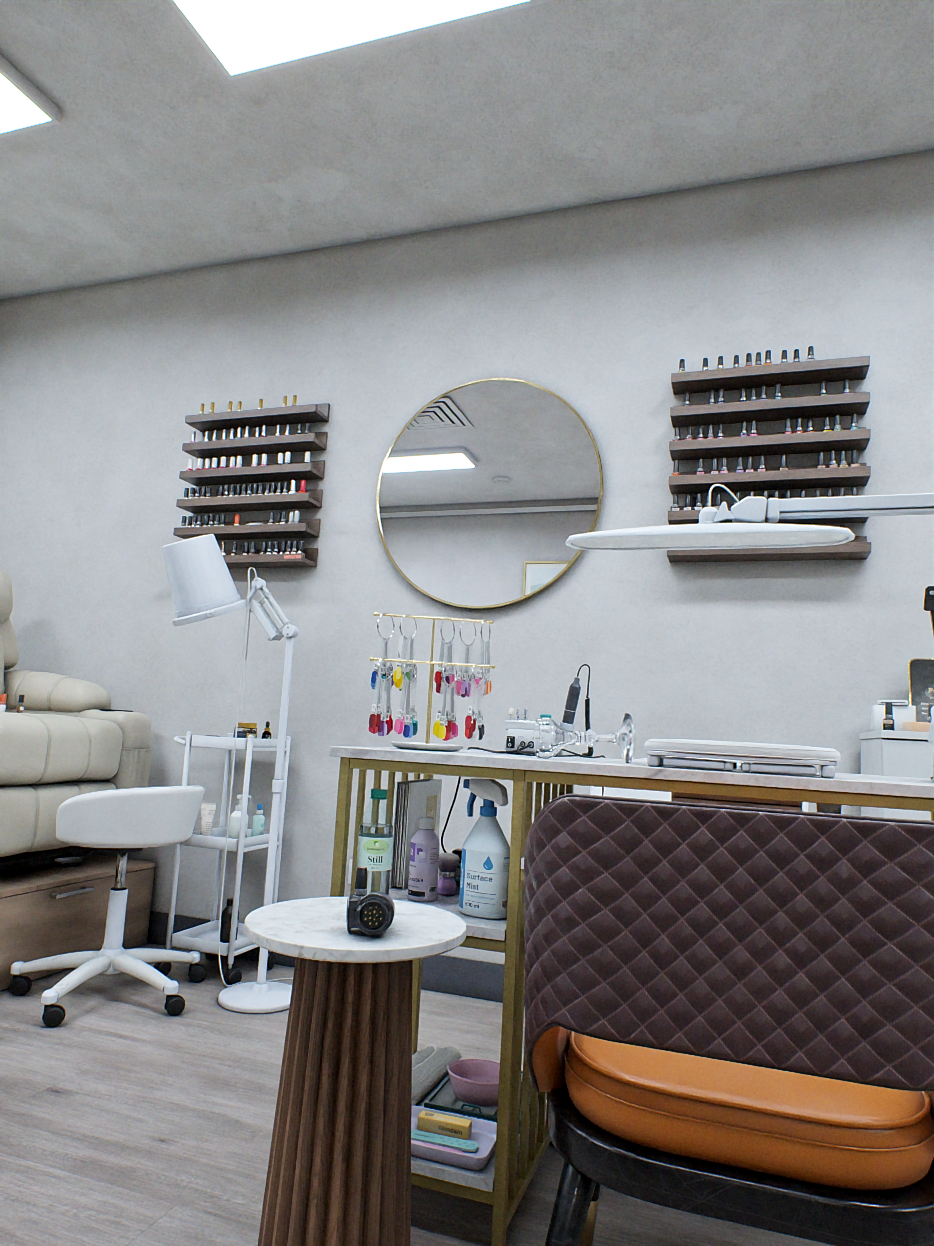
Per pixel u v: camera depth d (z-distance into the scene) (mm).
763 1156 851
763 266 2610
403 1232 1132
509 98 2384
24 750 2453
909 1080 796
